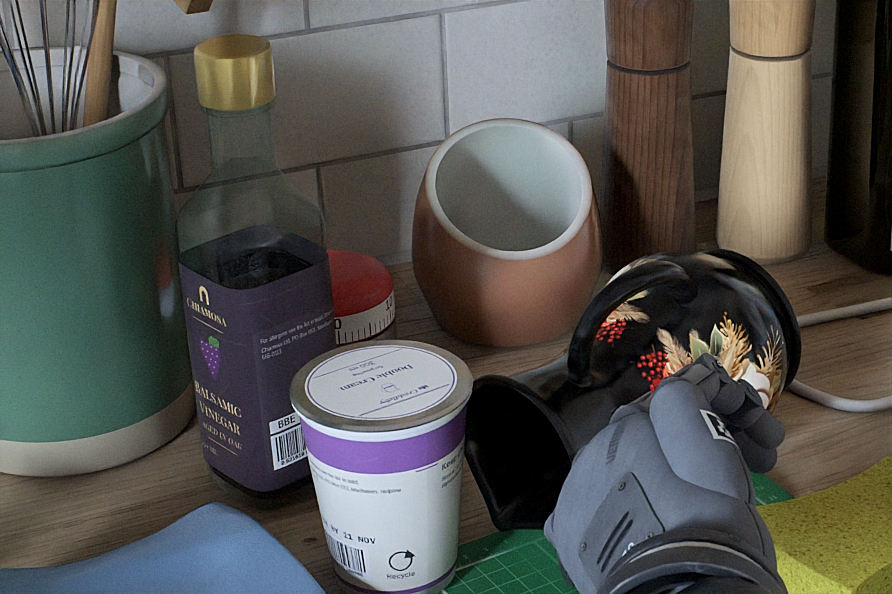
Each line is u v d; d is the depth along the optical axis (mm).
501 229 1010
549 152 970
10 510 809
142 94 838
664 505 577
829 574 738
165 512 813
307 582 724
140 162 797
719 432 600
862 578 736
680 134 996
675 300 806
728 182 1039
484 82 1022
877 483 799
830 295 1021
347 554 741
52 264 783
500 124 954
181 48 924
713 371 655
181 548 739
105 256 796
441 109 1016
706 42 1085
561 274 935
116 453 838
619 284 753
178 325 853
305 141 982
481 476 798
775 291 848
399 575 743
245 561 732
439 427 715
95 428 827
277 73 957
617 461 608
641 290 760
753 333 814
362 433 699
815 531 764
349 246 1024
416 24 985
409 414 708
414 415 707
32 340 797
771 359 823
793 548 753
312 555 789
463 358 945
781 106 1009
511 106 1037
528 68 1032
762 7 981
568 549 616
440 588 761
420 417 706
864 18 1032
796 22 989
